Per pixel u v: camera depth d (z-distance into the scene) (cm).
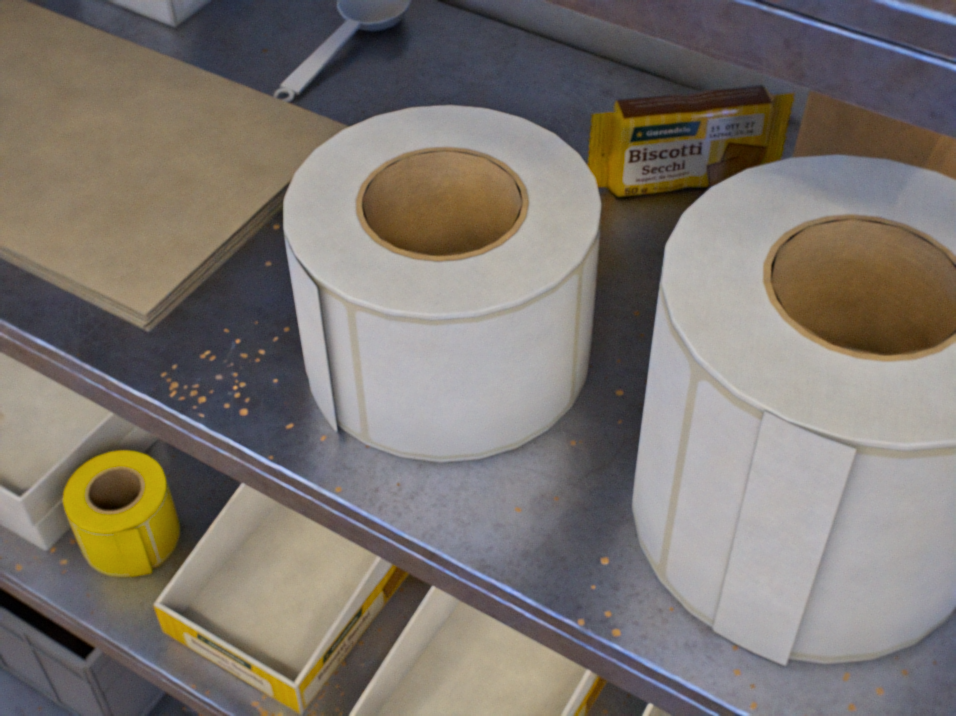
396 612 99.9
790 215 53.6
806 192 54.6
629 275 73.1
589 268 60.8
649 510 58.2
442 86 85.2
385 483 63.5
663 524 56.9
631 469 63.9
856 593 52.4
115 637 98.7
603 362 68.7
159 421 68.1
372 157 63.9
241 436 65.5
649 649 57.2
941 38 30.5
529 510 62.3
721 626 57.1
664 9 34.2
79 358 69.2
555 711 94.0
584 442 65.1
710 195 54.5
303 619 99.3
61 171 77.8
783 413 46.5
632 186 76.6
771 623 54.9
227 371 68.5
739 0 32.8
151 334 70.3
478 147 64.4
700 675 56.3
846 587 52.2
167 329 70.6
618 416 66.2
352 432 65.2
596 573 59.9
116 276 71.6
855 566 51.1
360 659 97.3
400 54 87.6
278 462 64.4
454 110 66.4
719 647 57.3
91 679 124.6
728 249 52.3
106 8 91.7
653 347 53.8
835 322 57.8
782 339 48.9
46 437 106.9
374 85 85.3
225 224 74.5
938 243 52.4
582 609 58.6
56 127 80.6
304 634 98.4
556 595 59.1
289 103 82.1
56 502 102.7
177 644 98.2
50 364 71.0
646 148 74.6
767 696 55.6
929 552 51.0
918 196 54.3
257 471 65.6
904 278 54.4
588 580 59.6
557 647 60.2
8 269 73.8
